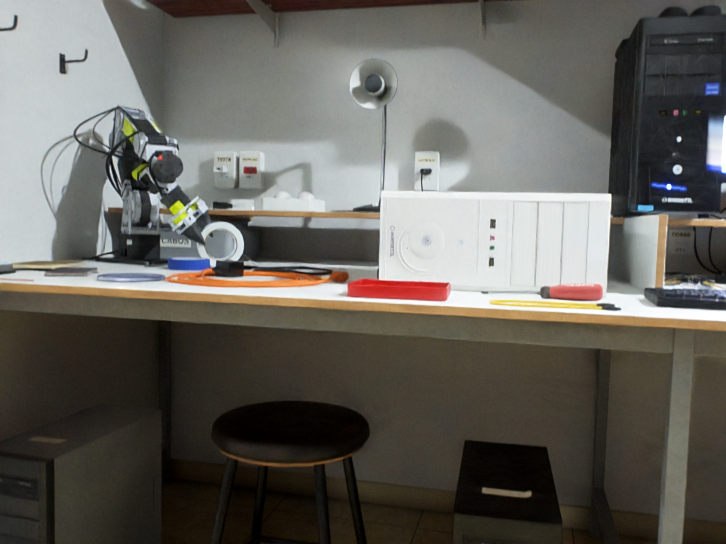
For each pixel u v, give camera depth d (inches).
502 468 52.49
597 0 74.40
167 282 48.69
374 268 69.50
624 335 40.00
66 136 69.53
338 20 81.39
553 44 75.79
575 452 78.18
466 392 80.71
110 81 76.42
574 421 77.97
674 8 55.03
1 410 62.32
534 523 43.07
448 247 47.44
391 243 48.39
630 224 59.12
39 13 64.99
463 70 78.30
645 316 36.54
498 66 77.35
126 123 67.18
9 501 52.51
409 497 82.92
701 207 54.64
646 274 50.47
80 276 51.78
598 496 73.45
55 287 45.19
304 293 43.55
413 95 79.86
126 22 78.96
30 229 65.01
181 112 87.03
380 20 80.19
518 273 46.44
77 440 56.55
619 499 77.37
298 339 85.31
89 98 72.90
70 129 70.09
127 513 61.59
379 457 83.82
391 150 80.91
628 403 76.44
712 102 53.94
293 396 85.98
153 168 61.62
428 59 79.17
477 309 38.65
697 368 74.48
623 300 44.17
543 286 43.88
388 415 83.19
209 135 86.33
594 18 74.60
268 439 48.15
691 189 54.72
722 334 38.74
